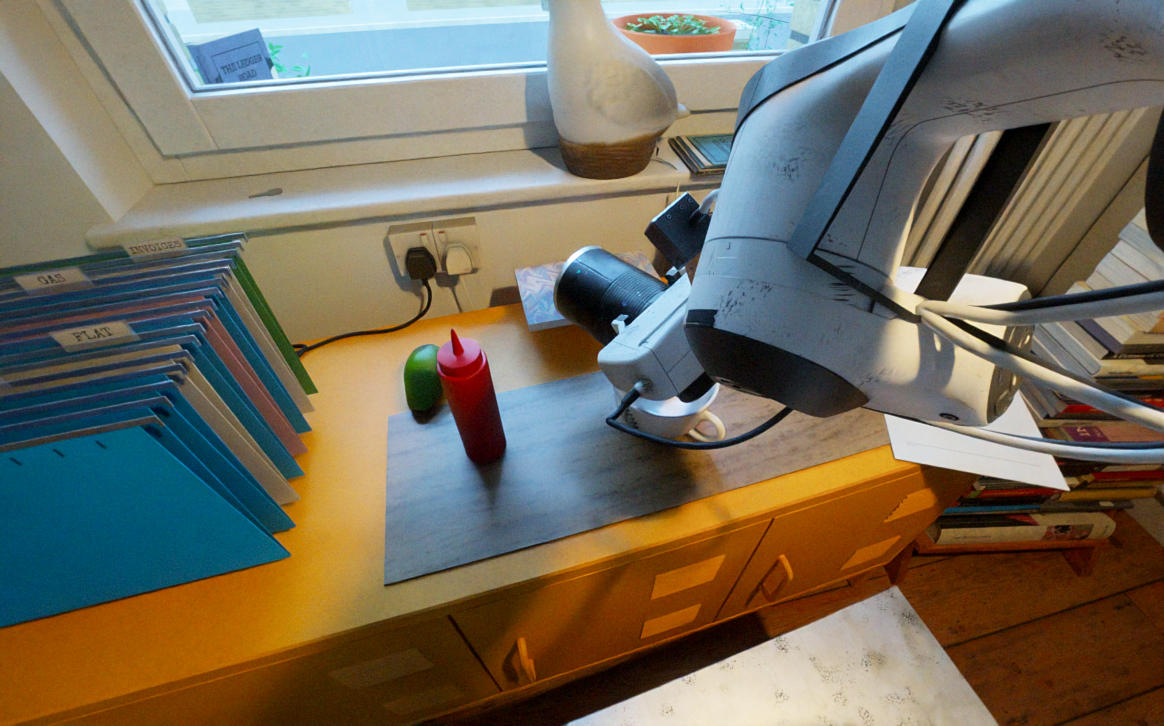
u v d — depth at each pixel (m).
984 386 0.211
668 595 0.684
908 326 0.208
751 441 0.631
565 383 0.707
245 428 0.480
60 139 0.630
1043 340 0.746
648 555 0.550
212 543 0.434
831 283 0.201
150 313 0.401
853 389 0.226
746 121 0.237
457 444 0.629
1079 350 0.686
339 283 0.858
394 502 0.568
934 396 0.224
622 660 0.970
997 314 0.190
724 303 0.219
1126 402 0.161
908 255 1.018
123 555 0.410
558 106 0.724
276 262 0.805
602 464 0.607
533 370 0.731
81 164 0.659
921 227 0.972
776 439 0.633
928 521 0.837
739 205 0.224
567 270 0.558
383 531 0.545
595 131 0.728
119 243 0.699
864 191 0.200
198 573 0.462
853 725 0.486
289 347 0.586
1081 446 0.239
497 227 0.849
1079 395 0.170
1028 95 0.148
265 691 0.518
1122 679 0.928
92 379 0.340
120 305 0.407
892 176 0.202
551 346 0.770
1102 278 0.663
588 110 0.705
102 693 0.428
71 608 0.445
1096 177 0.917
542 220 0.859
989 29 0.137
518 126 0.862
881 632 0.550
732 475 0.594
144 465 0.344
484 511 0.560
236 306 0.492
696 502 0.571
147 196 0.769
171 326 0.398
